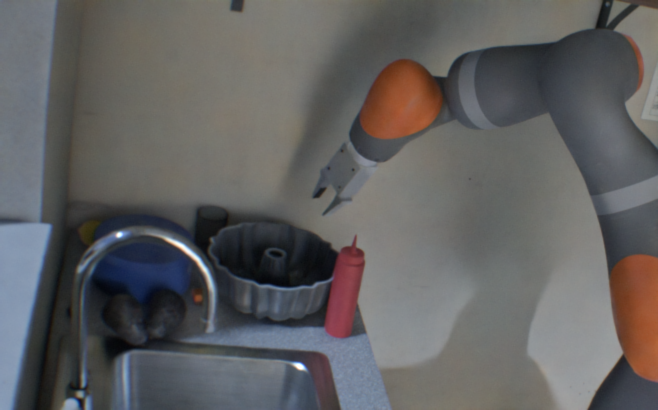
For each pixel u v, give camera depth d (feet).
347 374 5.556
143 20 5.740
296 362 5.510
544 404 8.139
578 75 4.693
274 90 6.226
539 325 7.746
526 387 7.993
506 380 7.893
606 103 4.741
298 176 6.546
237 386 5.444
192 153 6.228
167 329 5.303
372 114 5.643
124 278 5.498
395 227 6.954
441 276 7.256
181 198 6.339
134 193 6.212
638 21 6.832
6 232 4.247
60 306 5.305
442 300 7.353
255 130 6.303
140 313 5.173
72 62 5.278
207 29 5.904
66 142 5.526
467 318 7.498
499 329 7.640
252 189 6.479
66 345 4.977
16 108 4.150
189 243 4.190
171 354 5.234
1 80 4.068
